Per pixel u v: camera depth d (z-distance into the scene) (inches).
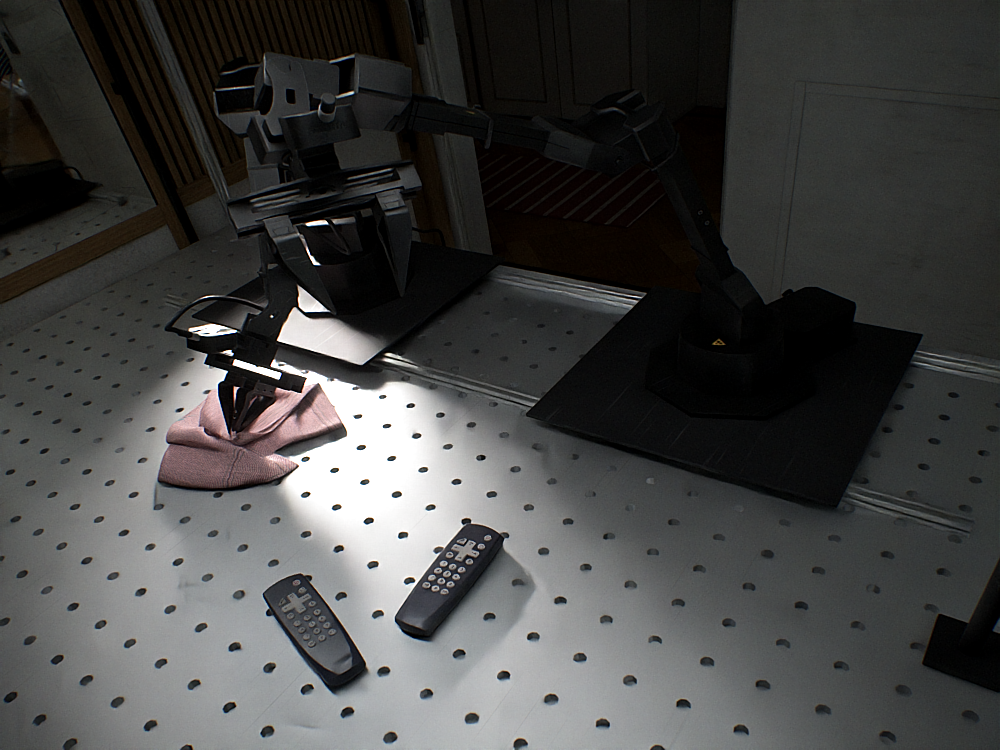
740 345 37.88
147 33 62.67
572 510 35.99
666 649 29.62
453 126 27.60
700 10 149.17
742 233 74.68
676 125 153.41
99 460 43.06
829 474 34.65
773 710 27.22
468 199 97.39
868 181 64.02
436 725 28.18
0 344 55.18
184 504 39.34
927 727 26.14
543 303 51.26
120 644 32.71
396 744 27.76
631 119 29.34
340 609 32.89
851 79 60.13
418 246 58.06
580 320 49.07
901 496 33.44
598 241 117.08
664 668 28.99
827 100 62.21
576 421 39.59
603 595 31.95
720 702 27.67
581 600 31.88
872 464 36.19
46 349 53.84
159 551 36.86
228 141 71.60
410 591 33.24
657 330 45.42
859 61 59.00
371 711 28.92
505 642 30.67
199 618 33.35
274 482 40.12
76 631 33.53
